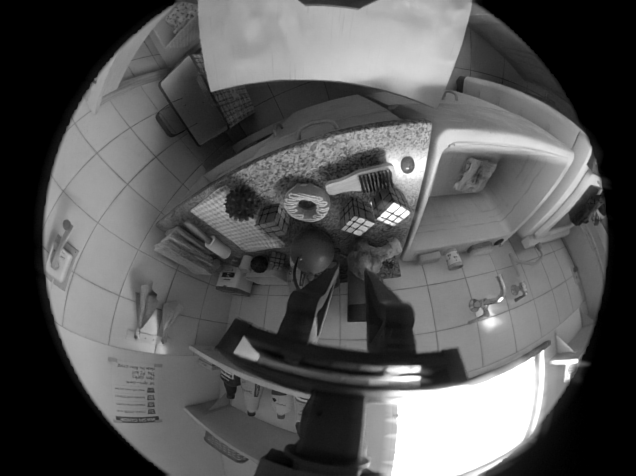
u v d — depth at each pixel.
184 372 0.370
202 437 0.230
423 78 0.149
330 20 0.085
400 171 0.250
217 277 0.720
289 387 0.070
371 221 0.303
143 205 0.355
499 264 0.442
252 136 0.806
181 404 0.268
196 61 0.222
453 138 0.172
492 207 0.486
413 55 0.117
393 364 0.057
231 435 0.231
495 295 0.393
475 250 0.465
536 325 0.223
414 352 0.061
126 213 0.284
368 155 0.229
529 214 0.278
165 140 0.408
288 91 0.633
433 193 0.623
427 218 0.589
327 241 0.386
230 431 0.251
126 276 0.269
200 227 0.419
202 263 0.485
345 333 0.543
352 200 0.309
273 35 0.102
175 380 0.312
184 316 0.477
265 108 0.713
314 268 0.375
